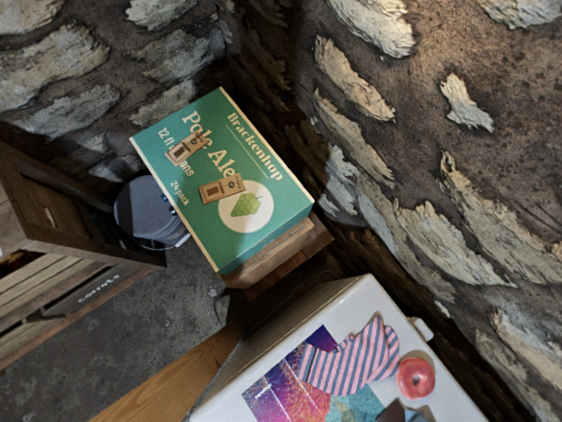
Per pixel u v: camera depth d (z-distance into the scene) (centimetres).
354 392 64.9
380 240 97.5
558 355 55.4
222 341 94.8
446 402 65.2
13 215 71.1
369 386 65.8
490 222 49.2
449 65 41.3
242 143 66.9
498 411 94.6
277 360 67.2
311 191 127.0
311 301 103.3
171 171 64.3
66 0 73.1
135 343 144.6
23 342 129.5
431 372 64.7
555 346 55.3
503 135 40.5
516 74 34.8
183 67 109.0
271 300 152.6
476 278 62.5
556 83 32.4
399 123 57.5
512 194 44.7
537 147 37.6
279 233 68.6
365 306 71.5
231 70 123.4
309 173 118.3
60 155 108.6
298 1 62.0
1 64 74.1
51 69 81.8
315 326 69.7
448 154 51.5
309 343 68.5
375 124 64.4
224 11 99.2
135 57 95.3
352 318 70.5
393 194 75.0
